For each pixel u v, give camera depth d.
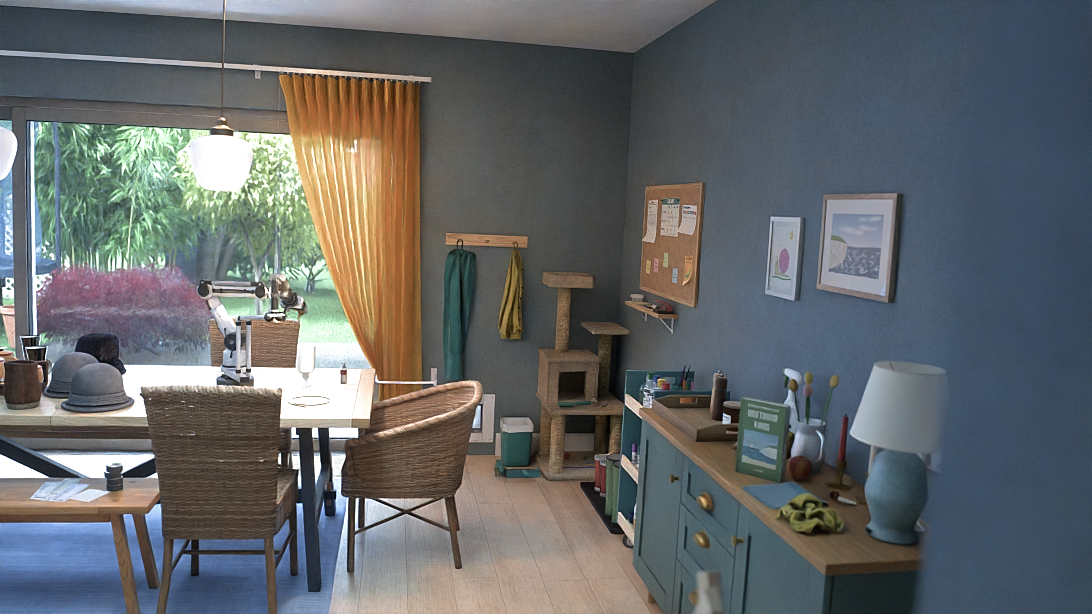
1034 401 0.399
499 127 4.996
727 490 2.408
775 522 2.101
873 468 2.019
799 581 1.986
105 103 4.629
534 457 5.183
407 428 3.353
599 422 5.205
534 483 4.725
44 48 4.475
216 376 3.750
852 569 1.861
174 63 4.534
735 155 3.514
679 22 4.230
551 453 4.811
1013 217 0.417
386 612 3.123
